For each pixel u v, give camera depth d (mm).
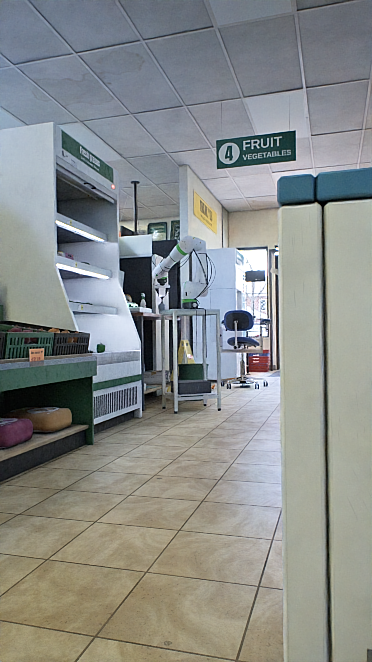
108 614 1159
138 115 5480
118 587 1284
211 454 2729
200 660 990
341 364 677
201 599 1220
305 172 7425
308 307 689
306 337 690
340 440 677
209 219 8238
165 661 988
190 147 6418
